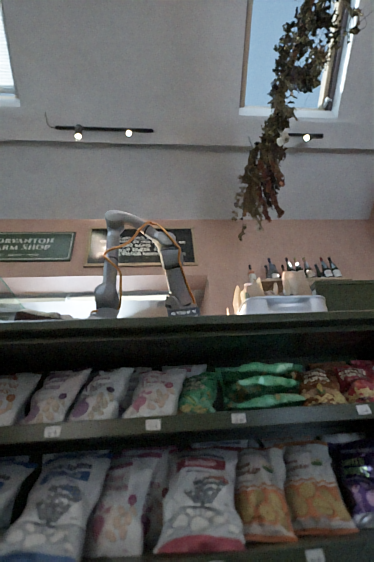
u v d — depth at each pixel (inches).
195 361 38.48
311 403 31.08
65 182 129.21
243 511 25.14
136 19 110.18
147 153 127.88
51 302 131.22
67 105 118.44
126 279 120.62
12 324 28.23
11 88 118.53
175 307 38.80
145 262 122.52
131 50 113.59
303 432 34.49
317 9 66.35
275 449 29.97
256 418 25.98
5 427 24.32
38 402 29.90
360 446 30.63
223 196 137.95
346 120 130.43
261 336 33.13
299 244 135.39
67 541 21.34
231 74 119.69
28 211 132.34
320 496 25.54
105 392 30.28
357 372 34.34
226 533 22.13
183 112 123.23
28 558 20.85
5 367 35.48
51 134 118.53
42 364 35.51
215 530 22.22
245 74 126.55
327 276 115.27
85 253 122.74
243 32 114.76
